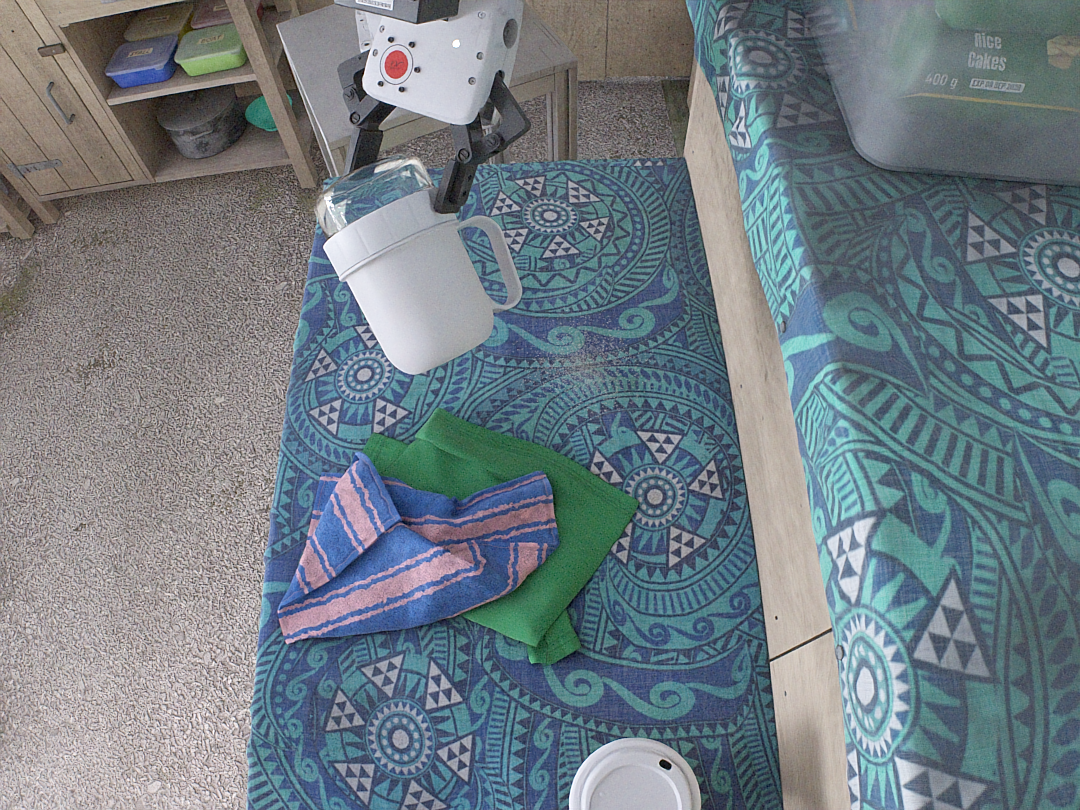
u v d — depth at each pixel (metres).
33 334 1.898
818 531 0.364
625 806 0.459
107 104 1.708
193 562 1.560
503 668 0.628
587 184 0.882
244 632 1.482
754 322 0.641
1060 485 0.306
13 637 1.489
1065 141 0.413
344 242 0.500
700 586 0.650
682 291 0.800
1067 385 0.330
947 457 0.316
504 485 0.690
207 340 1.836
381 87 0.483
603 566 0.665
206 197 2.090
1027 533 0.297
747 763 0.576
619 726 0.599
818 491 0.366
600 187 0.879
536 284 0.815
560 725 0.602
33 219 2.128
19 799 1.320
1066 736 0.257
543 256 0.833
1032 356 0.340
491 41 0.446
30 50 1.524
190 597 1.522
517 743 0.597
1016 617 0.281
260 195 2.073
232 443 1.693
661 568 0.661
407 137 1.045
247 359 1.801
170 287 1.933
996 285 0.361
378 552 0.657
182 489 1.644
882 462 0.319
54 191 1.977
